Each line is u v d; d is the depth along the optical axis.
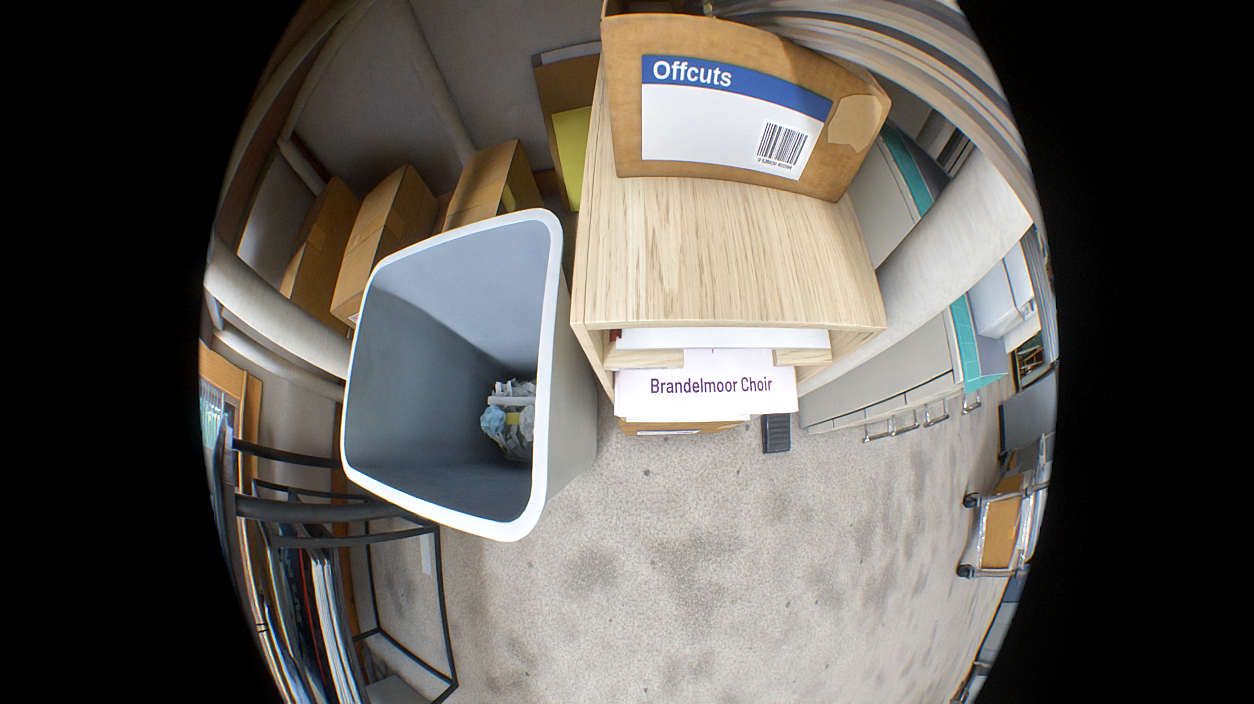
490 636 0.582
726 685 0.516
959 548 0.410
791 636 0.530
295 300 0.289
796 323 0.146
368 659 0.481
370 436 0.286
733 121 0.128
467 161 0.577
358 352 0.269
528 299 0.403
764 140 0.135
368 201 0.477
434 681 0.518
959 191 0.051
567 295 0.339
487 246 0.299
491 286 0.369
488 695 0.523
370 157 0.545
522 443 0.595
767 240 0.159
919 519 0.530
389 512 0.450
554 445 0.275
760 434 0.681
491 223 0.276
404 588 0.609
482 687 0.531
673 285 0.155
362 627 0.537
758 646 0.538
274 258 0.276
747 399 0.275
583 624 0.593
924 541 0.499
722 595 0.590
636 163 0.164
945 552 0.443
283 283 0.309
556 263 0.255
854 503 0.600
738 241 0.160
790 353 0.215
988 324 0.124
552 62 0.504
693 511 0.650
